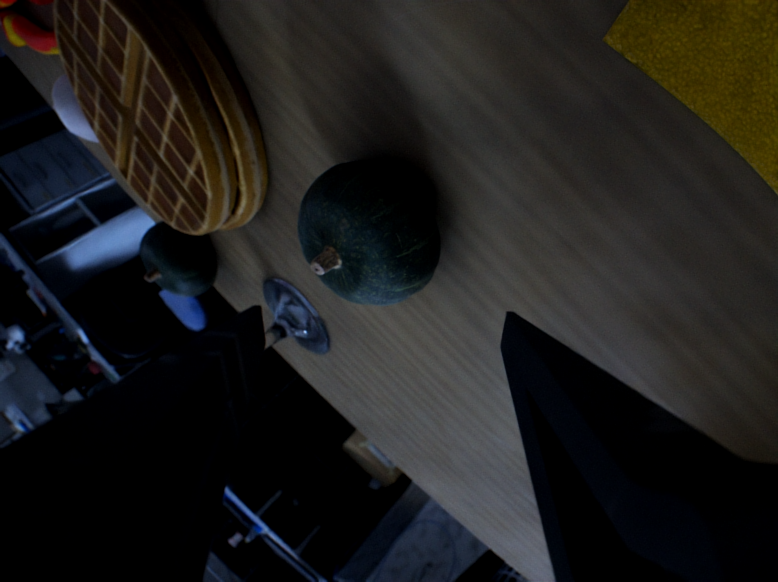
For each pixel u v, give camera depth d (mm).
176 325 2842
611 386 89
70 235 2530
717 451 73
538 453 97
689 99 155
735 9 134
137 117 288
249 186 303
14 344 2062
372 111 234
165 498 76
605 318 230
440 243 262
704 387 222
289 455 2810
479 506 439
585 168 192
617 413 81
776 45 134
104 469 55
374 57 215
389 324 337
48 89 464
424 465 450
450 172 230
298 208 317
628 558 86
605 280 218
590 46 164
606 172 188
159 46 240
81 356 2314
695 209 177
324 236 227
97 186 2457
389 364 370
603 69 166
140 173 338
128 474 56
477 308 276
